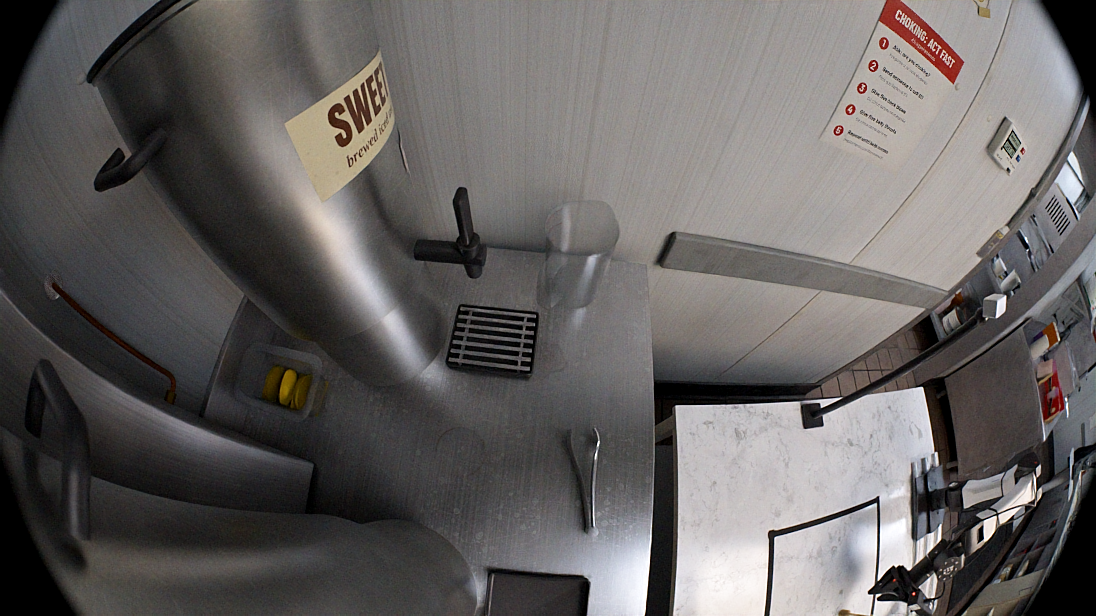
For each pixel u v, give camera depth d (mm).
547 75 403
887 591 286
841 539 482
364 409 480
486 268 631
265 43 114
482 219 652
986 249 439
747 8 279
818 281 672
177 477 165
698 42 334
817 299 759
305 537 148
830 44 278
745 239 622
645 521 418
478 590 355
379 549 204
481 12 329
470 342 536
